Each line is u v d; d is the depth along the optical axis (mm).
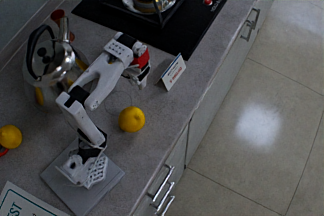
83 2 972
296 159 1570
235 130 1664
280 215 1442
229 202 1492
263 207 1468
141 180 712
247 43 1478
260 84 1786
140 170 723
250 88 1777
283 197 1483
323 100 1721
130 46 558
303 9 2063
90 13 945
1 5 761
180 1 922
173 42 876
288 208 1455
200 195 1517
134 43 561
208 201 1501
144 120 728
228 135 1653
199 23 905
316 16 2031
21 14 853
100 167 697
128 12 910
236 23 912
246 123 1680
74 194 686
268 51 1893
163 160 735
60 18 781
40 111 804
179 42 875
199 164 1590
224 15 928
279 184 1516
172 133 761
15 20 842
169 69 787
